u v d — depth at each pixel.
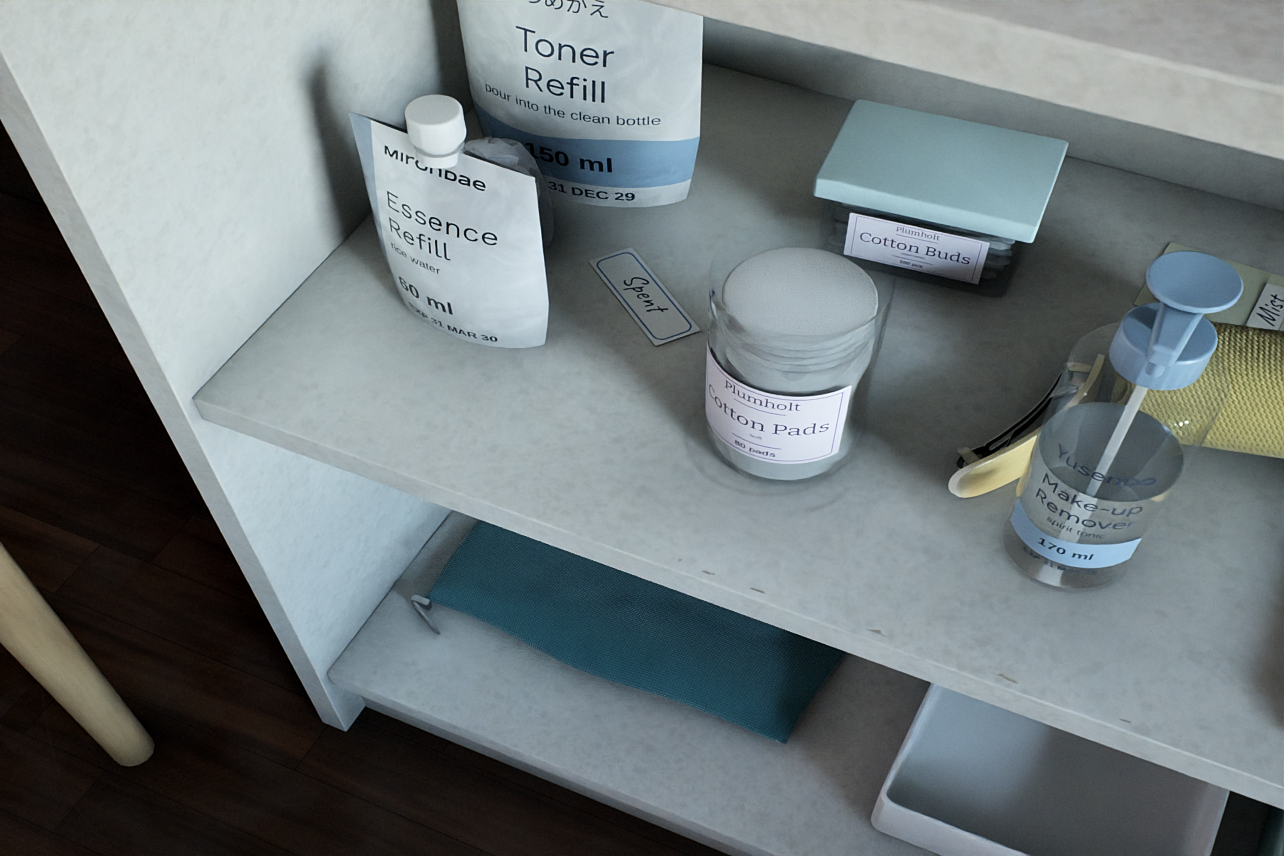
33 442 1.099
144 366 0.603
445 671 0.873
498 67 0.650
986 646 0.543
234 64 0.559
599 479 0.594
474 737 0.854
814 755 0.836
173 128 0.542
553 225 0.681
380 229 0.619
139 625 0.995
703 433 0.609
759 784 0.825
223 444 0.664
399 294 0.663
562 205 0.700
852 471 0.596
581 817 0.904
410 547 0.913
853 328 0.505
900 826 0.784
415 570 0.920
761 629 0.882
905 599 0.556
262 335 0.647
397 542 0.891
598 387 0.626
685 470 0.597
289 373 0.633
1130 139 0.696
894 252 0.652
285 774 0.924
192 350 0.611
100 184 0.518
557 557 0.916
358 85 0.644
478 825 0.901
